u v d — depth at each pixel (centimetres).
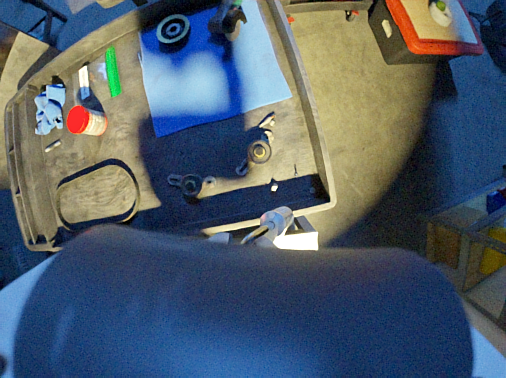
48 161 58.0
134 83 51.9
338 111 118.9
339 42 113.8
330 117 119.8
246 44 47.6
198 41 48.8
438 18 66.0
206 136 51.1
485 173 105.8
